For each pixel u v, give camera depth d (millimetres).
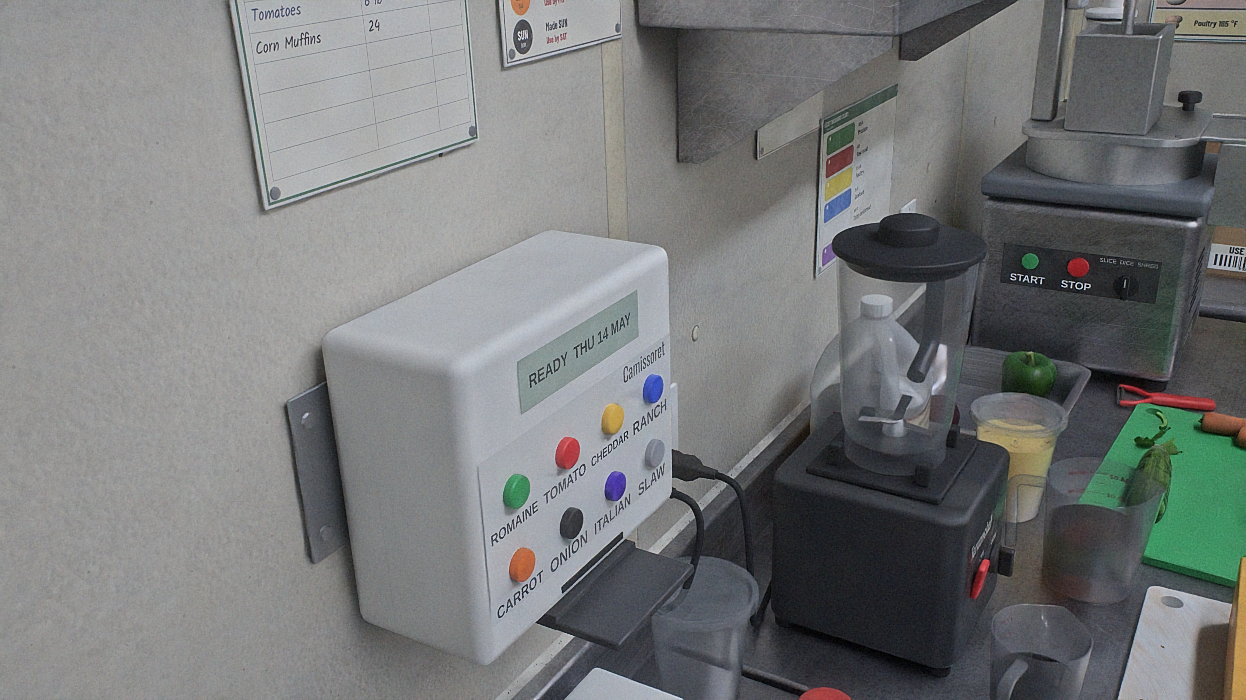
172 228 677
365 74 780
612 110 1065
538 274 874
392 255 844
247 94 699
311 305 783
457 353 735
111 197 639
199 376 713
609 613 881
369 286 829
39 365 621
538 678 1116
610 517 926
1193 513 1522
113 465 672
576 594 897
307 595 832
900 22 953
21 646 643
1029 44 2452
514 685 1100
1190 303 1851
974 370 1921
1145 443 1695
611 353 878
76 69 609
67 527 654
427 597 814
